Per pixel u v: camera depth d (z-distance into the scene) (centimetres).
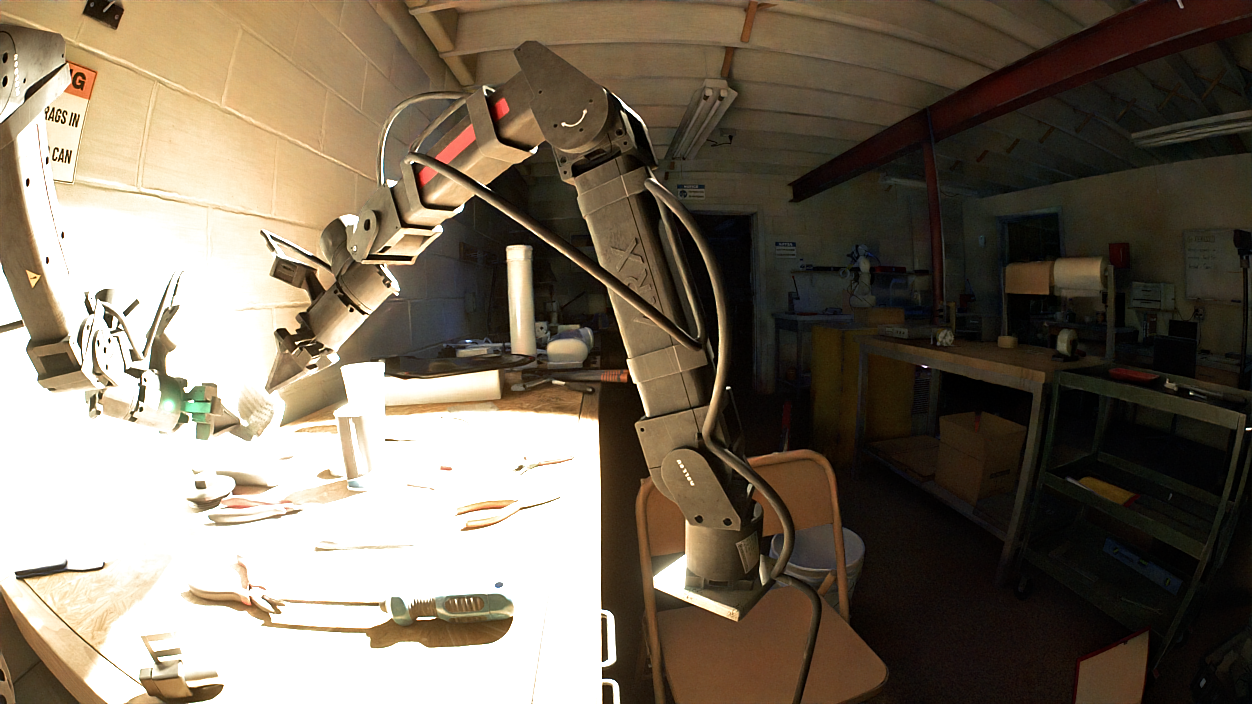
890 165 396.5
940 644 106.7
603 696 108.9
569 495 53.6
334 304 43.2
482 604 28.8
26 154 7.0
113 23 22.8
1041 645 86.4
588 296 478.1
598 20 179.2
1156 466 159.2
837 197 480.5
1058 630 88.6
